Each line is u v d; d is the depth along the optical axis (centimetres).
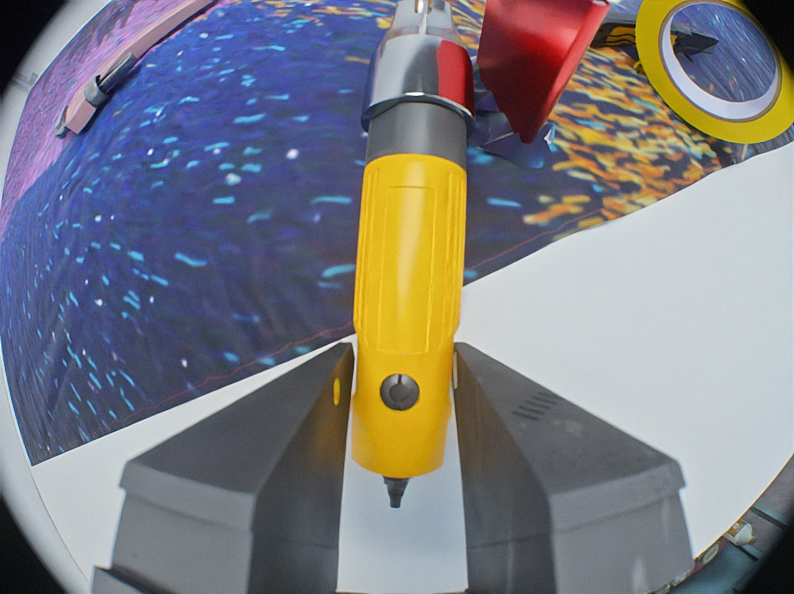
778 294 12.9
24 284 17.5
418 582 13.7
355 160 15.4
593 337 14.1
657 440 13.3
